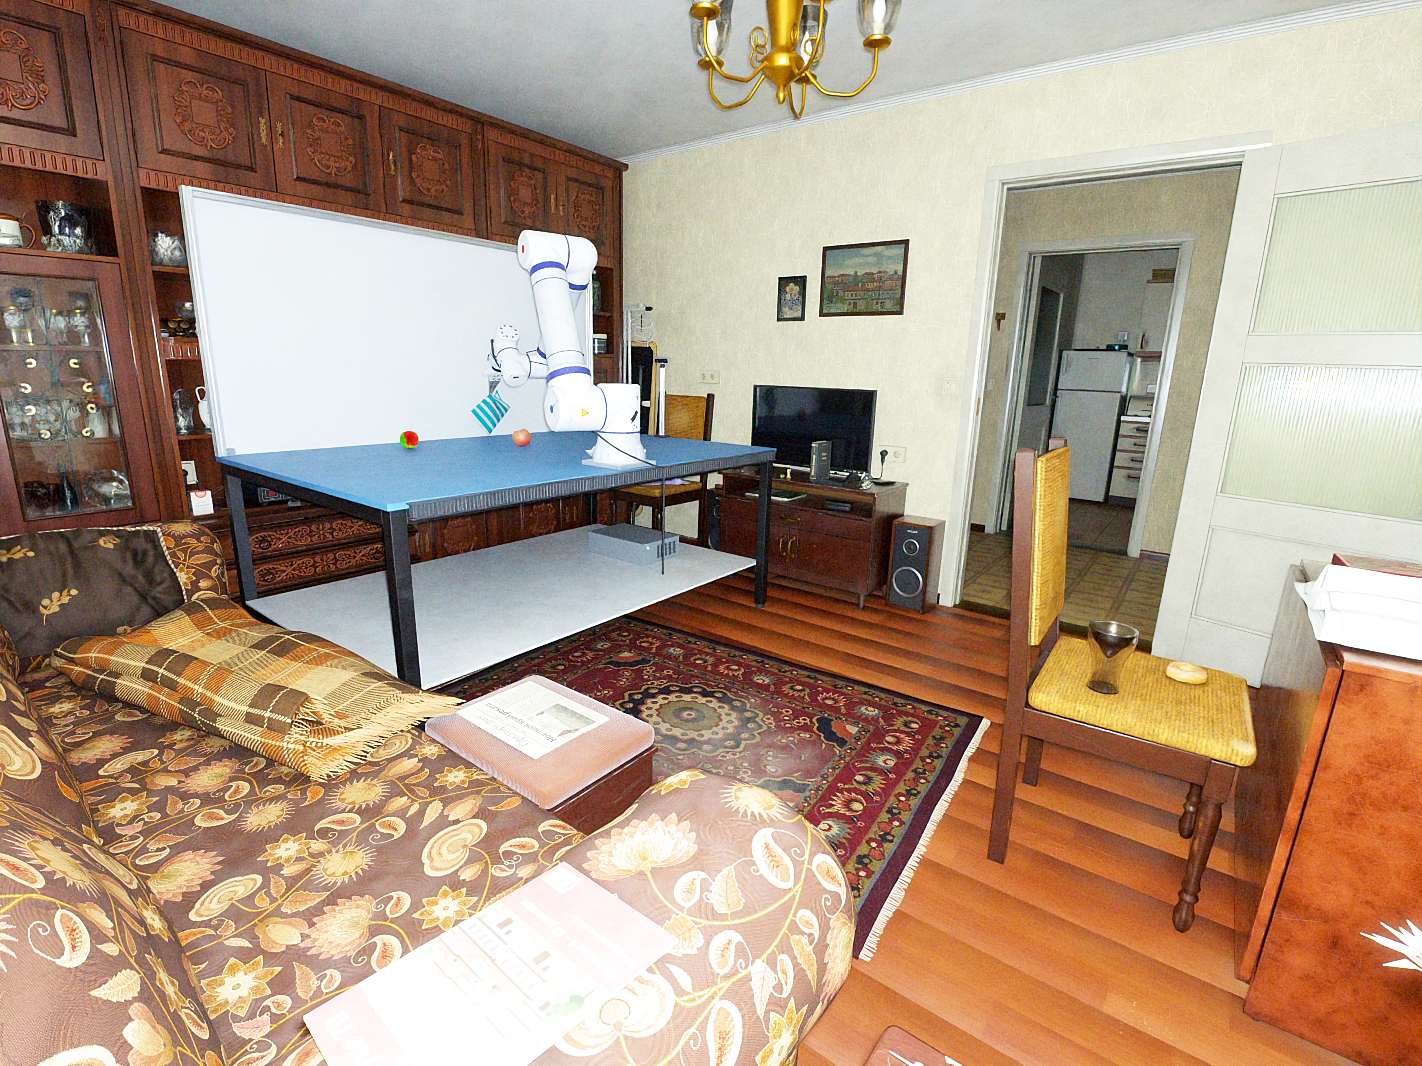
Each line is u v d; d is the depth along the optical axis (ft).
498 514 11.981
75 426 8.251
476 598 8.869
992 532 16.739
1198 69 8.161
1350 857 3.597
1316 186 7.435
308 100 8.680
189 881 3.085
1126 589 12.556
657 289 14.033
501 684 8.093
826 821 5.784
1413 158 6.784
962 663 9.123
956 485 10.919
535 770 4.381
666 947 1.787
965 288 10.332
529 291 11.335
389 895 3.077
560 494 7.027
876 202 10.928
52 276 7.041
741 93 10.480
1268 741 4.755
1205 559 8.826
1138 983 4.281
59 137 6.896
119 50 7.142
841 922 2.309
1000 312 15.749
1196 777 4.467
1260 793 4.617
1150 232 13.703
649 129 12.209
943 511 11.172
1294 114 7.701
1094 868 5.318
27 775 2.884
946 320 10.593
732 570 10.440
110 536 5.507
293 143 8.629
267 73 8.279
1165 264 20.499
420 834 3.480
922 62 9.204
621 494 13.444
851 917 2.370
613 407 7.803
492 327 10.890
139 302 7.710
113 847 3.285
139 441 7.910
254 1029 2.424
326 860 3.265
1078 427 20.928
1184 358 13.740
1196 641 9.018
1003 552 14.982
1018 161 9.571
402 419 9.945
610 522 14.280
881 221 10.935
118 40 7.120
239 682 4.216
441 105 10.056
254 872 3.156
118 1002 1.722
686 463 8.633
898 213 10.745
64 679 4.956
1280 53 7.672
